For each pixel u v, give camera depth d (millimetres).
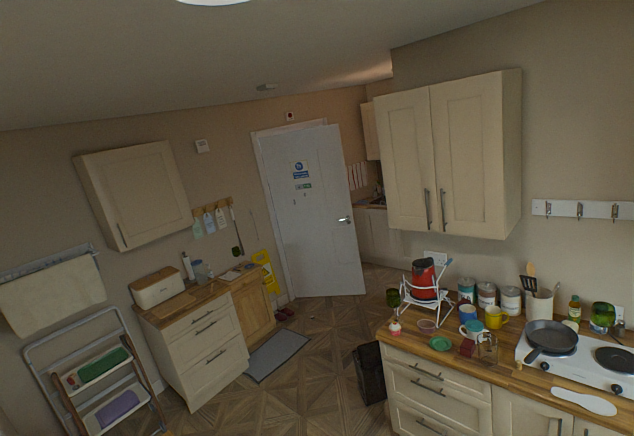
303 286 4035
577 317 1598
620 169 1372
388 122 1649
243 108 3383
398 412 1989
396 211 1801
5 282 1973
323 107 3976
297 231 3798
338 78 2907
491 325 1708
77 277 2163
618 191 1400
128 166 2381
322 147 3408
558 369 1367
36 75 1008
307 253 3868
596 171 1426
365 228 4417
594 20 1273
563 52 1364
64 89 1270
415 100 1520
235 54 1239
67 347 2442
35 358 2308
